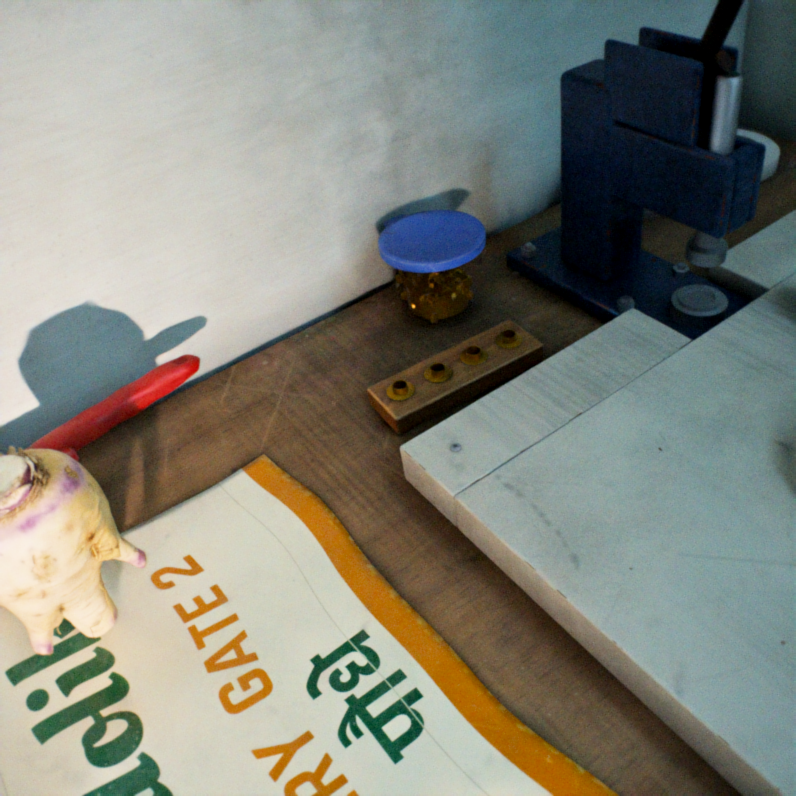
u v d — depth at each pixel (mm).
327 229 732
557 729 431
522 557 482
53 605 453
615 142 621
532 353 660
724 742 378
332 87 660
